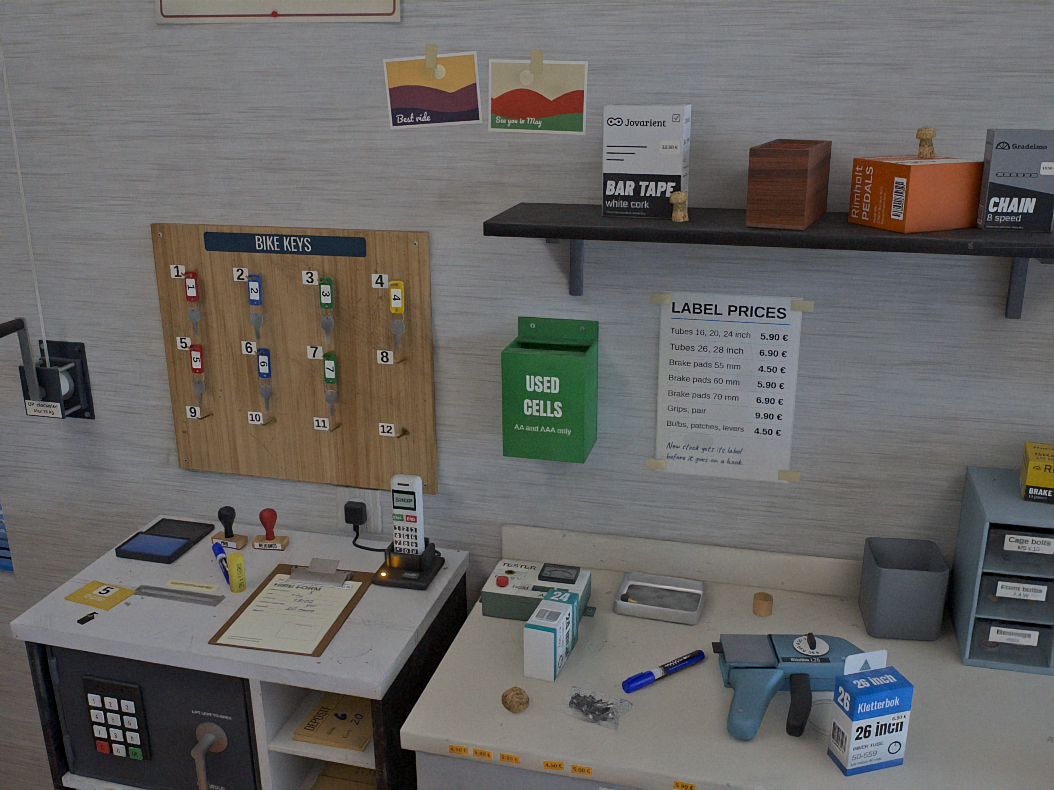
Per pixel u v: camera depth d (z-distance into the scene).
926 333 1.455
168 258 1.718
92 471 1.922
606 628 1.504
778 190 1.274
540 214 1.424
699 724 1.283
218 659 1.436
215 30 1.591
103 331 1.818
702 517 1.631
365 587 1.619
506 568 1.592
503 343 1.627
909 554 1.526
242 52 1.591
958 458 1.497
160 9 1.598
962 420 1.479
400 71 1.535
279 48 1.573
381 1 1.507
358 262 1.630
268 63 1.585
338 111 1.580
